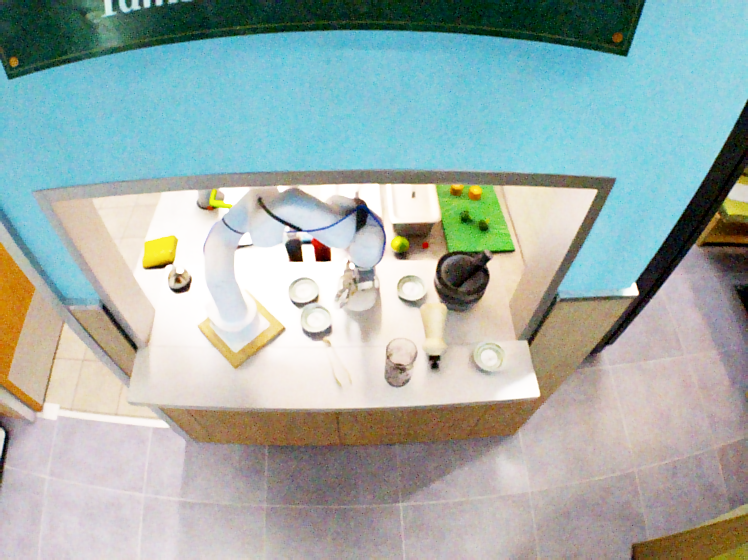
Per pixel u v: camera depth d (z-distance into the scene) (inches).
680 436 78.43
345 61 23.35
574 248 37.23
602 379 87.25
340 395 45.80
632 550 64.69
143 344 47.32
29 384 72.78
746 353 90.45
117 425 76.92
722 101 24.64
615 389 85.77
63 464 70.17
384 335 50.33
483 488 73.88
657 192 32.12
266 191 38.95
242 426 68.58
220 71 23.10
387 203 67.97
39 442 71.99
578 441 79.06
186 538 65.39
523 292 48.25
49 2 16.66
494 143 28.36
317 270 55.47
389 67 23.79
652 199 32.76
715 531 44.65
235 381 46.10
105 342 45.63
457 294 48.69
